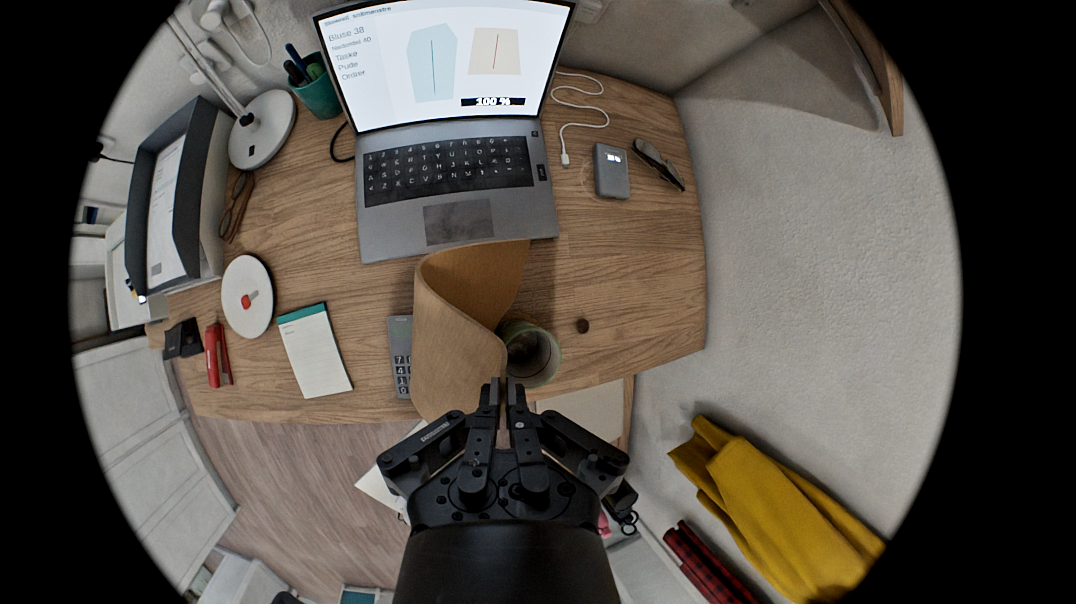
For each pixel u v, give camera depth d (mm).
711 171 421
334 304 334
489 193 359
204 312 261
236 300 278
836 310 199
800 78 143
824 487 152
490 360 198
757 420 352
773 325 332
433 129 329
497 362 193
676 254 460
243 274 278
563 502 82
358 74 203
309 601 946
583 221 408
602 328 434
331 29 130
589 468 105
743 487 278
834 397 188
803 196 232
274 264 301
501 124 351
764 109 243
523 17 182
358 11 124
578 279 415
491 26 190
